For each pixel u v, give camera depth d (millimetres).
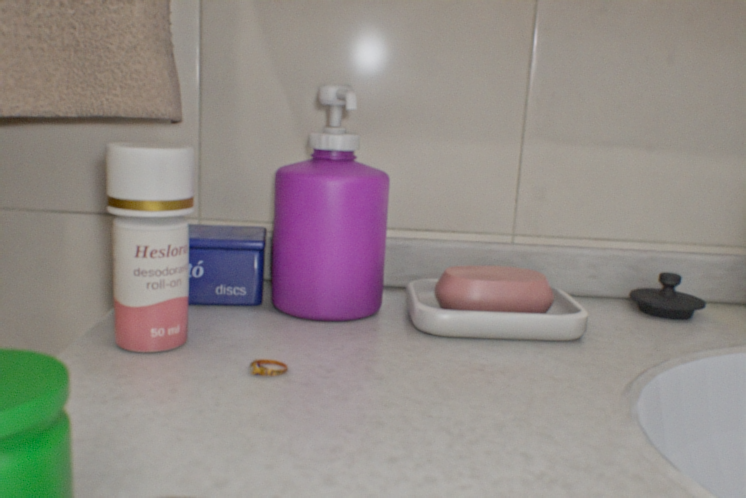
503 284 473
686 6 546
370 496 272
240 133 560
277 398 355
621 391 388
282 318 481
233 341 432
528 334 460
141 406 338
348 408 348
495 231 579
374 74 553
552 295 488
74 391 350
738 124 565
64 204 569
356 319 488
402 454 306
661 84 558
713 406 454
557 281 573
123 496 263
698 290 577
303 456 300
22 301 585
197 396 352
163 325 402
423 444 316
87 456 290
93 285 583
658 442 410
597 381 401
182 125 558
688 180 573
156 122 557
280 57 549
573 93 558
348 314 477
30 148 560
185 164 392
